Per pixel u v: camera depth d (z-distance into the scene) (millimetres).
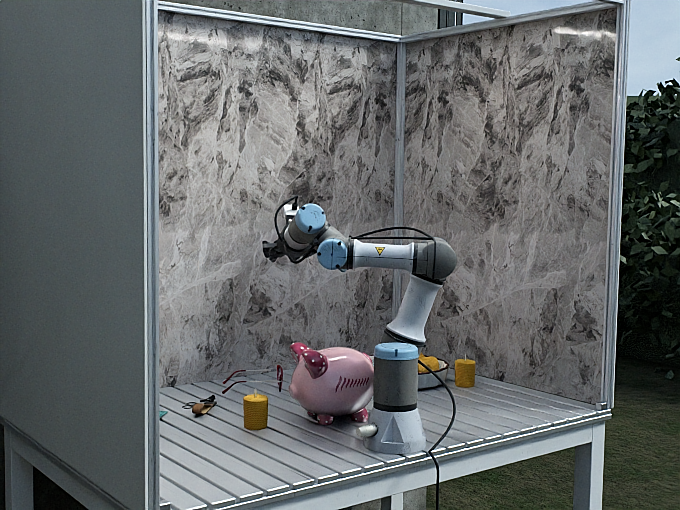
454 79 2521
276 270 2481
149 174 1372
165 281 2277
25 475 2039
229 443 1823
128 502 1463
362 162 2635
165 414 2038
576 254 2210
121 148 1425
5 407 1980
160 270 2267
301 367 1977
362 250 1802
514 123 2352
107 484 1531
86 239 1560
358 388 1948
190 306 2327
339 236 1887
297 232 1919
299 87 2479
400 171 2702
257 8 2457
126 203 1419
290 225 1948
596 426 2131
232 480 1602
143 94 1355
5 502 2064
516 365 2382
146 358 1393
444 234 2580
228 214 2374
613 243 2100
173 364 2310
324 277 2584
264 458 1729
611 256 2106
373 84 2637
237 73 2356
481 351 2483
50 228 1702
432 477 1810
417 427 1790
